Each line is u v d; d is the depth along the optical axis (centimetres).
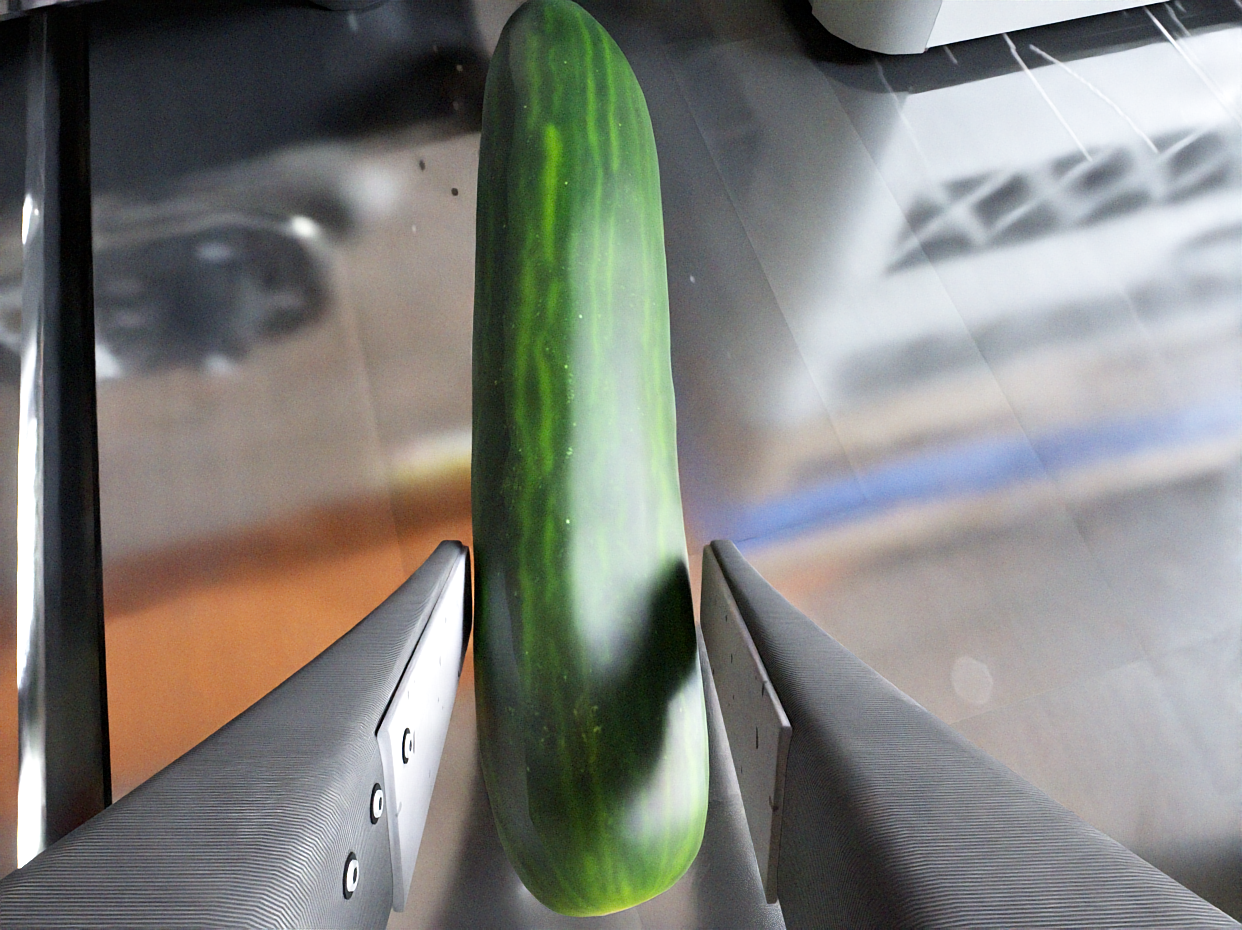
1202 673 15.4
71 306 20.5
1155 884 5.8
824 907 6.9
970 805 6.7
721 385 18.0
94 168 20.5
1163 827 14.3
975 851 6.2
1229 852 14.1
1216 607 16.0
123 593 16.0
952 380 18.1
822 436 17.5
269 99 21.5
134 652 15.5
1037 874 5.9
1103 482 17.1
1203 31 22.9
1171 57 22.4
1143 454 17.3
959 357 18.3
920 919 5.6
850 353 18.3
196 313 18.7
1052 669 15.5
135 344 18.3
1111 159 20.8
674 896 13.8
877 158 20.8
